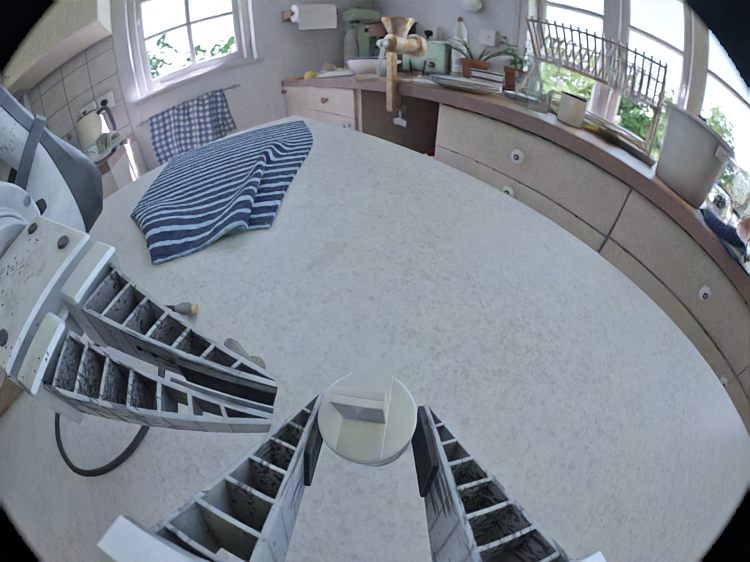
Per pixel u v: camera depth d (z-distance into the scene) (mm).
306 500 116
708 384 109
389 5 939
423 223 280
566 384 154
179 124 902
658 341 163
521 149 468
